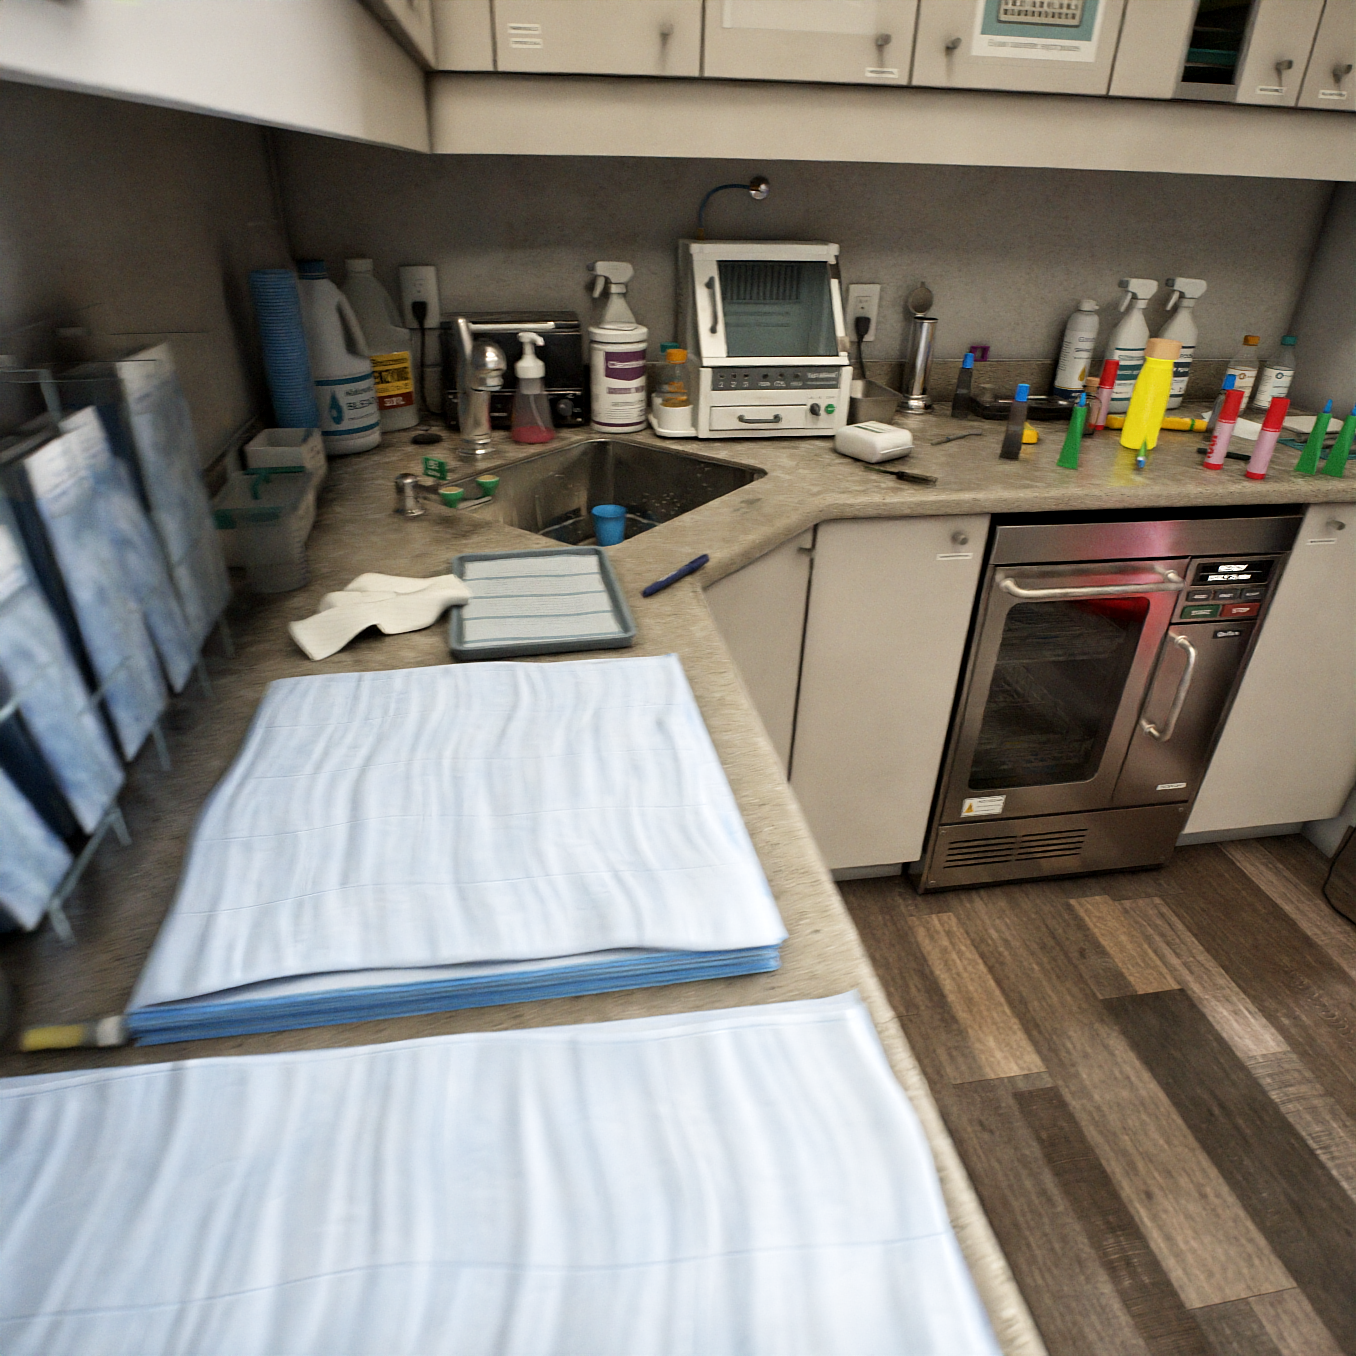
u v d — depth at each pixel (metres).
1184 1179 1.365
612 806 0.673
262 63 0.439
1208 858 2.025
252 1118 0.460
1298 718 1.820
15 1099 0.465
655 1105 0.472
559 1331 0.372
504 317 1.673
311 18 0.557
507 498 1.565
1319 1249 1.270
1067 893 1.922
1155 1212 1.320
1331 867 1.951
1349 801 1.969
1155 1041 1.590
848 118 1.423
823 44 1.350
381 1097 0.472
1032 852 1.890
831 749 1.674
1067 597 1.573
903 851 1.836
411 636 0.965
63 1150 0.441
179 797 0.713
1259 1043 1.586
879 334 1.918
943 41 1.371
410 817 0.658
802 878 0.644
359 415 1.542
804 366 1.641
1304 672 1.759
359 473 1.473
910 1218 0.420
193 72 0.341
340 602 0.968
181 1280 0.390
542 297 1.781
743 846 0.645
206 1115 0.460
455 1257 0.401
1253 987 1.698
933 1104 1.478
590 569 1.109
